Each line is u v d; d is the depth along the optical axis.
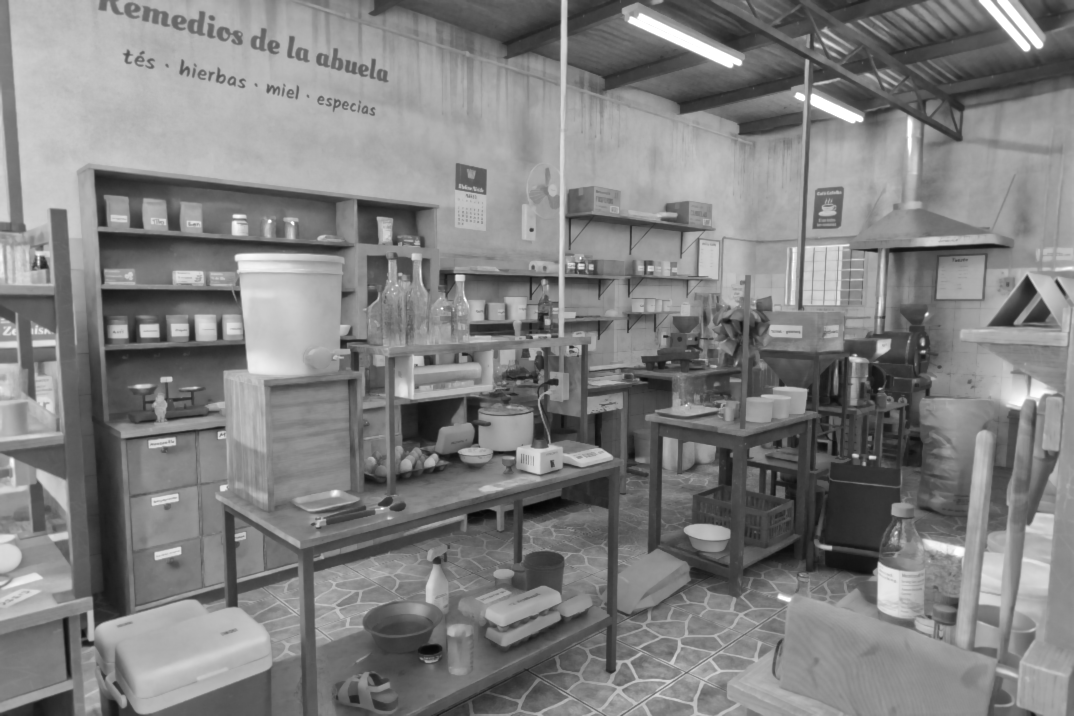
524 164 5.158
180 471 3.131
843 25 4.292
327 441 2.128
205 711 1.623
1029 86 5.760
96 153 3.267
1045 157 5.714
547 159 5.318
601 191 5.337
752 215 7.529
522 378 5.004
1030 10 4.360
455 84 4.667
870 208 6.739
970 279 6.148
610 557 2.661
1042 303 1.177
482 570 3.720
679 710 2.465
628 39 4.847
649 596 3.278
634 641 2.958
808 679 1.060
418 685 2.191
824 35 4.769
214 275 3.474
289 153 3.912
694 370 5.997
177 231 3.509
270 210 3.830
